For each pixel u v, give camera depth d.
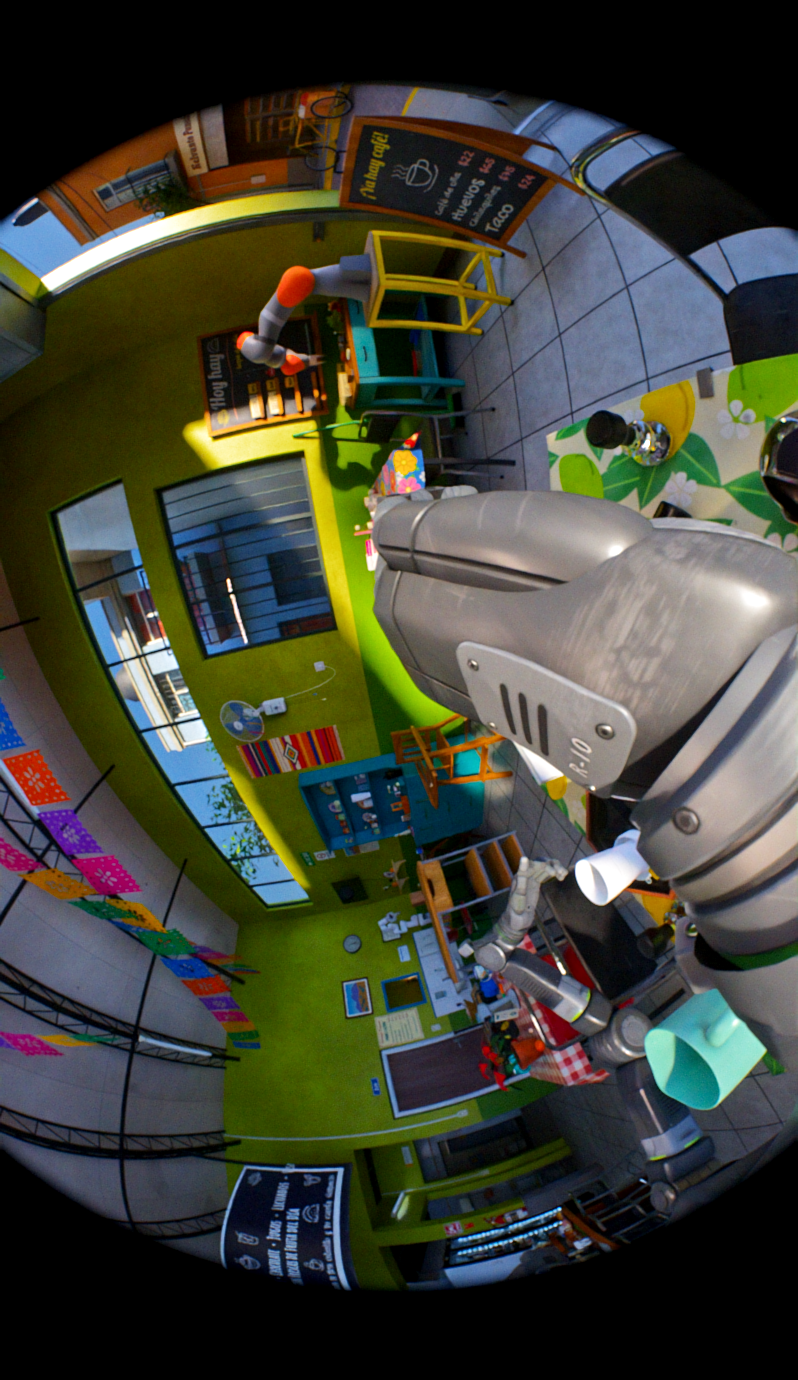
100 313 0.625
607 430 0.211
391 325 1.029
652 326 0.408
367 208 0.393
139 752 2.419
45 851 1.323
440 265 0.975
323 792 3.068
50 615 1.707
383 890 4.232
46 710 1.846
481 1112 1.465
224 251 0.607
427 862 2.310
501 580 0.051
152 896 2.514
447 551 0.056
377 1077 1.987
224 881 3.438
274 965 3.395
